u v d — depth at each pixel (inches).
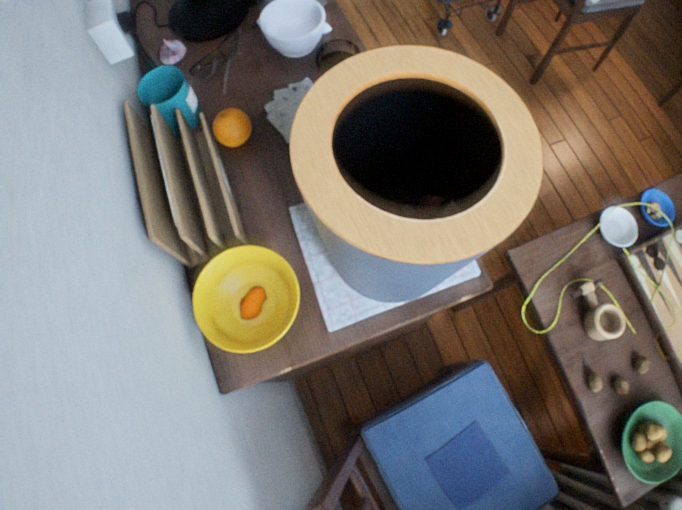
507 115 15.03
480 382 37.48
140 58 32.55
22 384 8.78
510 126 14.86
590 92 71.00
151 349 17.13
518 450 35.20
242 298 24.87
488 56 74.12
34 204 12.02
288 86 30.79
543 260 33.72
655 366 30.28
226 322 24.24
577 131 68.09
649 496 29.09
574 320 31.93
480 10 78.46
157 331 18.51
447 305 24.95
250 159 28.70
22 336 9.45
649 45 75.48
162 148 23.75
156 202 23.03
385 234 13.56
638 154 66.35
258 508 21.63
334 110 15.28
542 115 69.29
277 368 23.93
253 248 24.02
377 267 15.23
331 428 53.60
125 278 17.19
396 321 24.66
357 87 15.62
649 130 68.06
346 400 54.78
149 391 15.40
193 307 22.85
